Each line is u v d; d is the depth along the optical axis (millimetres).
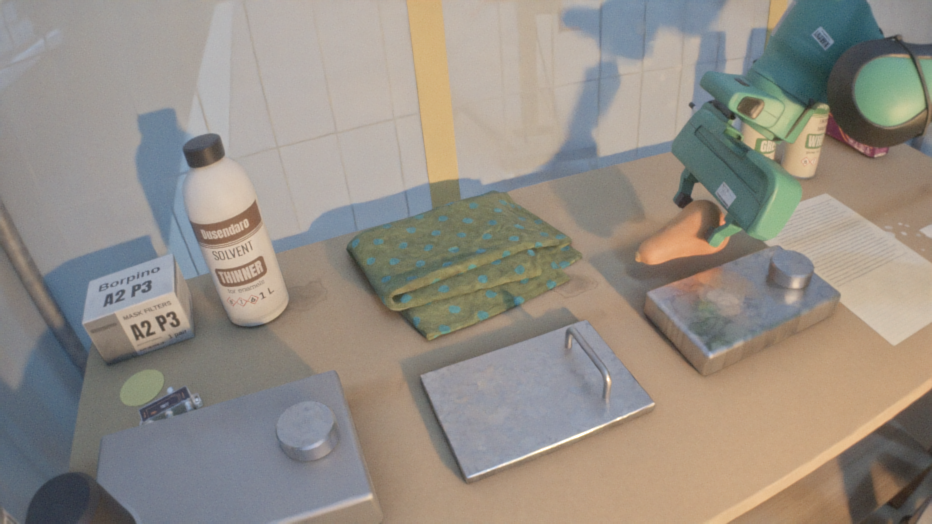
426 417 570
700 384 576
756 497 467
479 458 513
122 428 568
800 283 624
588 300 697
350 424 508
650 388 578
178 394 585
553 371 593
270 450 485
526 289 711
